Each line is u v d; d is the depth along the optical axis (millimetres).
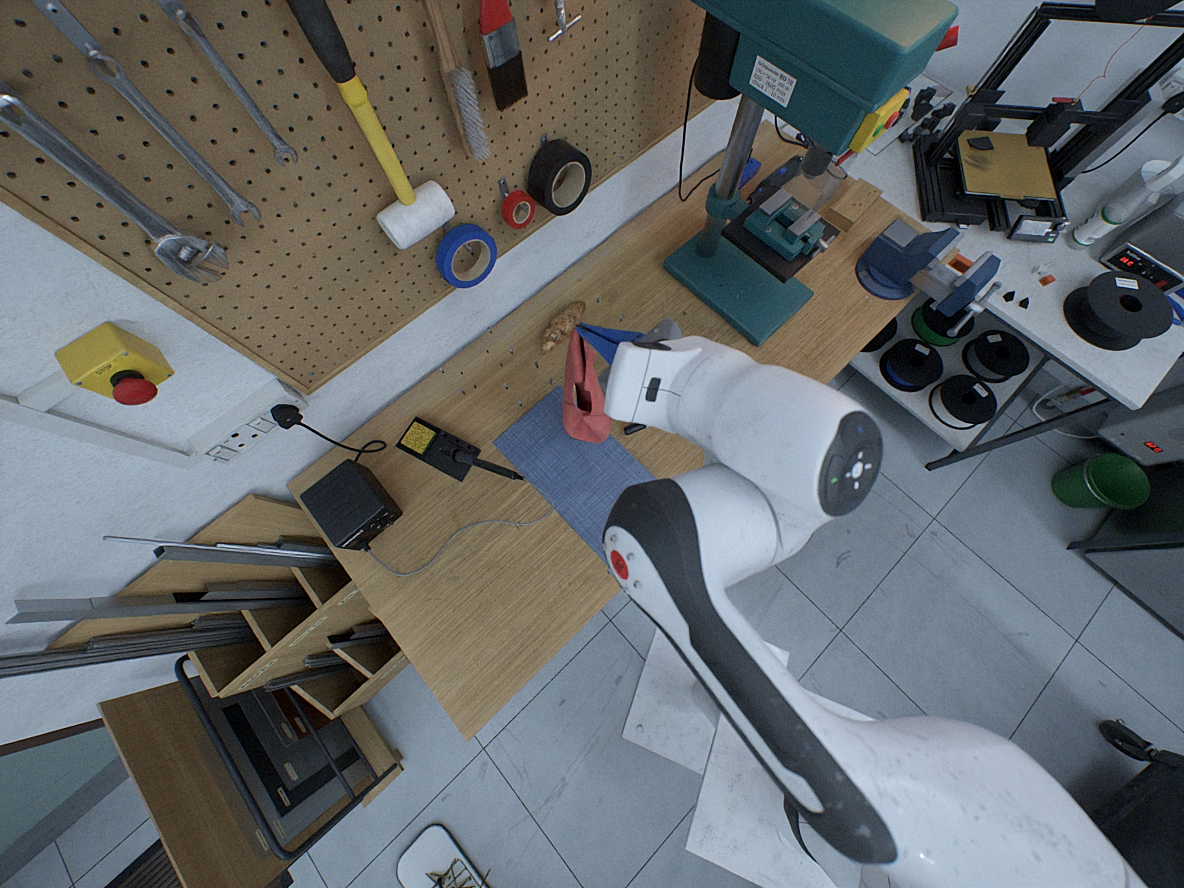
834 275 1122
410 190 623
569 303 1104
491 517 936
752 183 1221
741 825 830
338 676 1472
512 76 610
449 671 844
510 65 597
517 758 1517
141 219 449
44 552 699
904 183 1344
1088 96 1277
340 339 787
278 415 756
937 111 1420
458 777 1502
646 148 1001
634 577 317
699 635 289
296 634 1099
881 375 1743
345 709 1363
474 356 1059
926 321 1743
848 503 290
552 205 830
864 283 1101
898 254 1028
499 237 883
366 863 1430
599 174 958
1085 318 1174
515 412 1012
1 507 607
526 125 740
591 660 1611
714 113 1124
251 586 1093
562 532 925
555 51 682
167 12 393
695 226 1176
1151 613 1640
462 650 855
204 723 1039
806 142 1377
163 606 900
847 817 241
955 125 1144
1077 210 1304
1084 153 1214
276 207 566
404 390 1045
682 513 311
